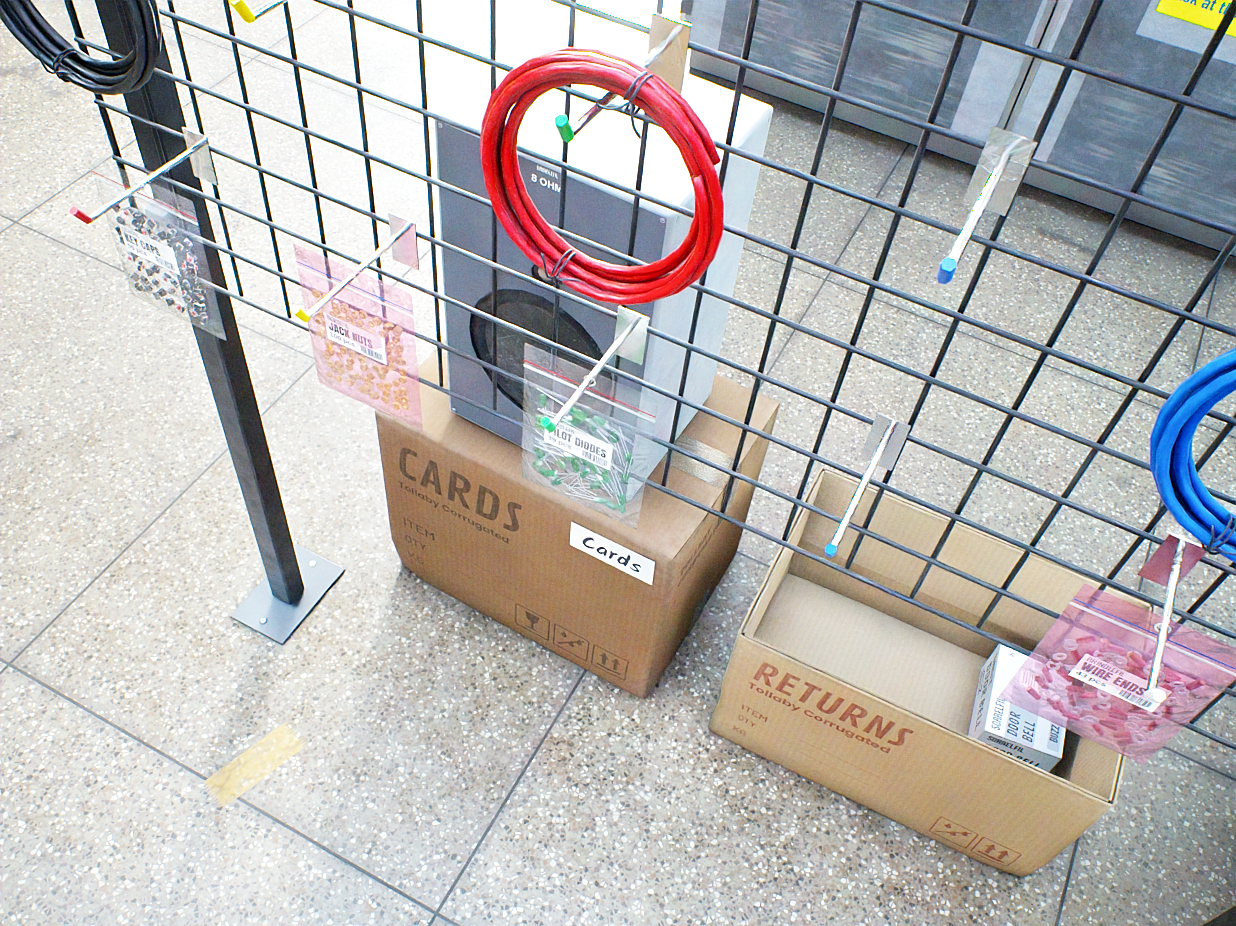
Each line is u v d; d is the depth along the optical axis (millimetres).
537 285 738
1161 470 505
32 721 1256
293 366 1631
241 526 1445
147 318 1670
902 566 1343
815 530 1372
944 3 1850
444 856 1196
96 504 1449
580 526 1136
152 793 1215
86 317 1661
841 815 1260
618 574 1165
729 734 1295
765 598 1222
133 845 1178
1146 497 1600
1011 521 1552
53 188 1842
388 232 1838
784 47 2039
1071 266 1922
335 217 1851
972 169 2083
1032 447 1644
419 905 1162
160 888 1152
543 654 1361
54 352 1612
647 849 1218
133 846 1177
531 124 906
